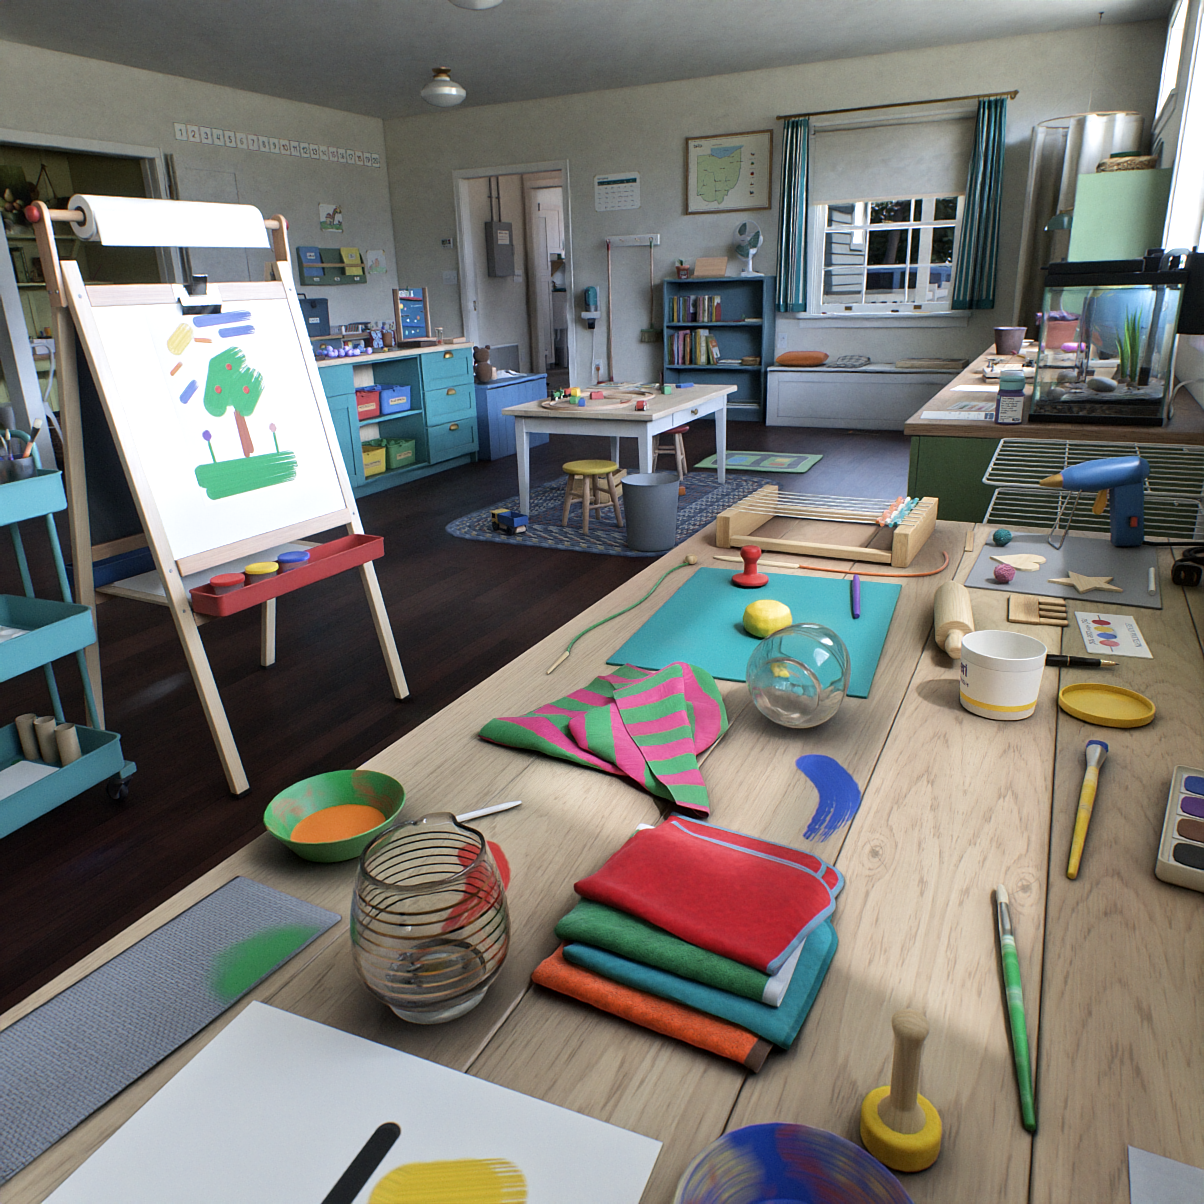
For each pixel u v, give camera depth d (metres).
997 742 0.798
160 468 2.072
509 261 9.273
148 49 5.854
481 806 0.727
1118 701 0.857
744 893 0.572
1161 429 1.915
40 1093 0.473
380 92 7.369
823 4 5.351
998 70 6.338
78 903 1.818
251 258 7.264
